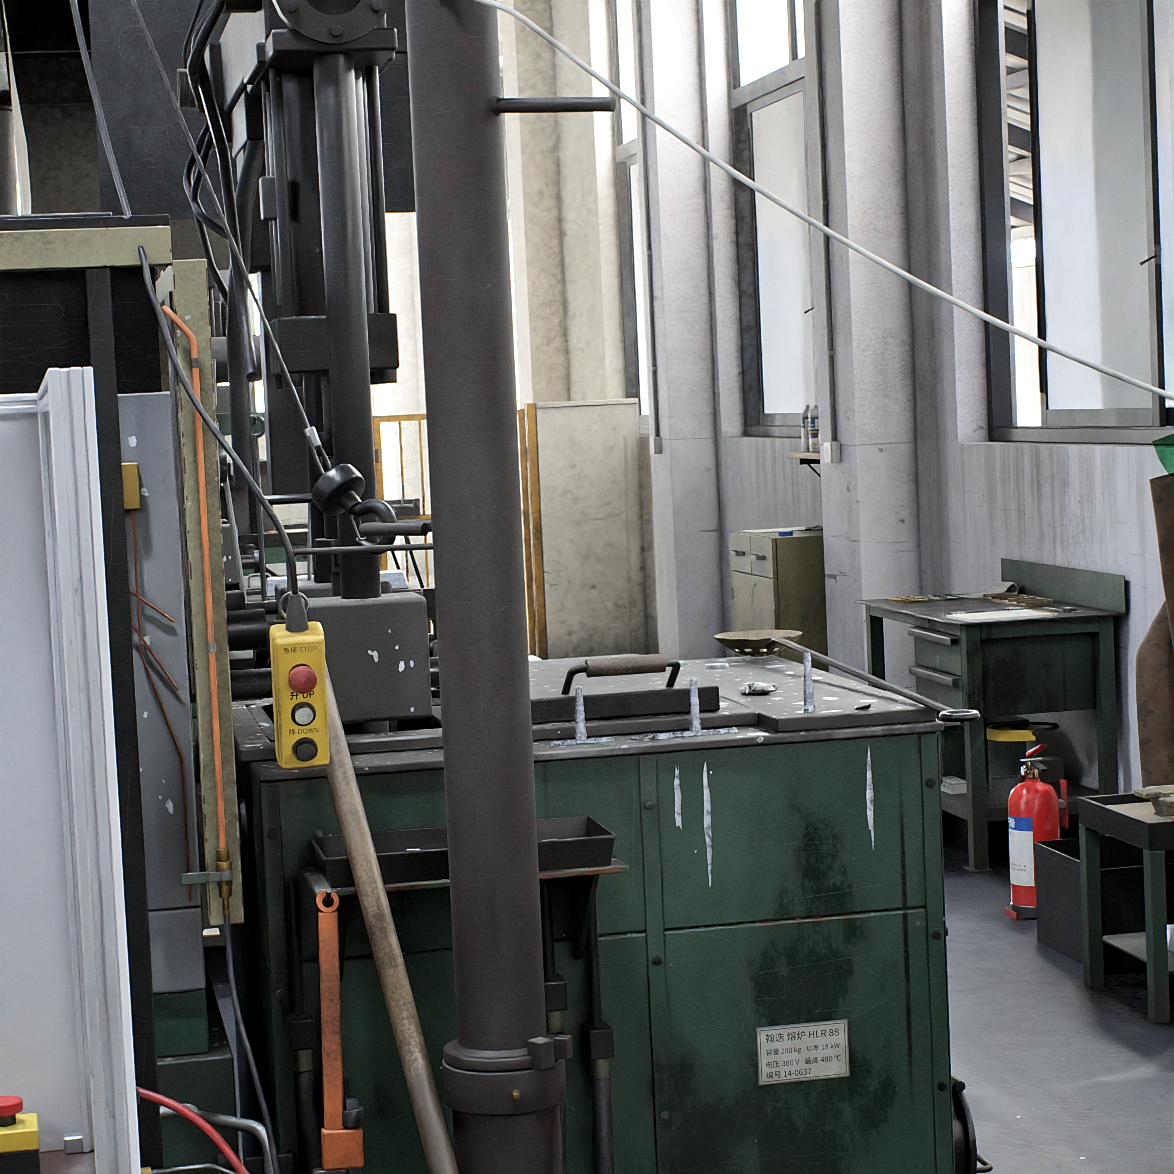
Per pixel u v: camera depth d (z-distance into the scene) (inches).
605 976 137.97
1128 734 331.59
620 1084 138.50
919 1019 141.62
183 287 125.61
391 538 124.46
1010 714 329.30
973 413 387.44
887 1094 141.52
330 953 126.35
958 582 390.77
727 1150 139.91
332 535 148.28
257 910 140.25
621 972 138.14
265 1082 142.23
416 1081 122.15
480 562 119.59
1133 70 331.19
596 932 136.76
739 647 169.69
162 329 123.34
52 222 124.36
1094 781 343.52
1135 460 324.34
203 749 127.15
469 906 121.06
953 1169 142.64
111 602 126.23
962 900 309.73
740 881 139.14
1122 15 333.50
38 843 110.82
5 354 125.68
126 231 124.91
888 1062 141.42
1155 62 327.94
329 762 128.78
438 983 136.21
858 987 140.82
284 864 134.22
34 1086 111.40
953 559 392.33
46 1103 111.55
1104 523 335.10
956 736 348.82
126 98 287.70
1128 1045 239.45
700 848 138.58
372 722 148.34
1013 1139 211.60
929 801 140.85
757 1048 139.84
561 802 136.93
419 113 118.88
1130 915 267.96
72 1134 111.57
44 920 111.07
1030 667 329.45
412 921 135.73
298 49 138.09
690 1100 139.32
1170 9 283.85
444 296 118.91
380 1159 136.16
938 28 384.86
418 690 141.03
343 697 140.25
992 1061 236.07
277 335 145.25
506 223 120.18
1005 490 369.20
